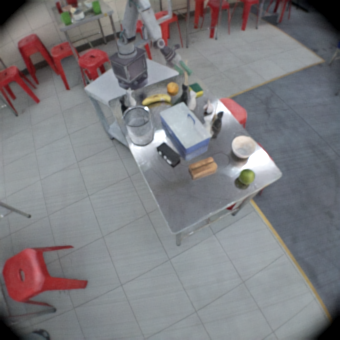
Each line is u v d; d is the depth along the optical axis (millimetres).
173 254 1456
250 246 1448
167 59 985
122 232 1550
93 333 1226
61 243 1529
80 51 2803
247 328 1197
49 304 1317
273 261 1387
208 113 1089
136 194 1693
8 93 2266
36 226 1602
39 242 1538
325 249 1388
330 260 1346
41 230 1585
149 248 1484
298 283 1299
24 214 1566
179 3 2864
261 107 2081
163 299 1318
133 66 1238
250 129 1950
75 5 2028
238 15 3140
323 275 1303
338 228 1451
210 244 1474
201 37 2798
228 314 1248
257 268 1373
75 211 1651
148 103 1130
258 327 1193
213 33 2712
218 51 2603
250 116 2028
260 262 1390
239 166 926
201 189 883
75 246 1514
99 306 1310
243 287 1321
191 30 2914
